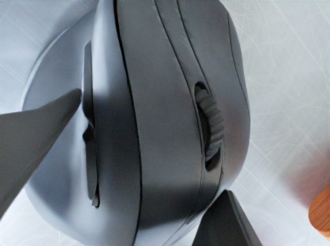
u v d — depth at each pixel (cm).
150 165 9.8
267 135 18.9
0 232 17.3
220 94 12.7
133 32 9.7
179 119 10.6
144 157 9.6
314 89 18.5
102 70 9.6
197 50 12.3
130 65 9.2
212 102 11.7
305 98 18.6
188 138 11.0
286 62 17.6
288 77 17.9
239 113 13.7
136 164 9.6
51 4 14.2
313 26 17.2
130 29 9.6
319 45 17.6
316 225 20.4
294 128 19.1
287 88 18.1
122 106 9.4
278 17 16.6
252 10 16.2
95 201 11.3
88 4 14.5
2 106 15.2
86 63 10.3
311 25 17.1
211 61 12.9
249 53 16.9
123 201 10.4
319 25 17.2
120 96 9.4
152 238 11.6
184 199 11.5
